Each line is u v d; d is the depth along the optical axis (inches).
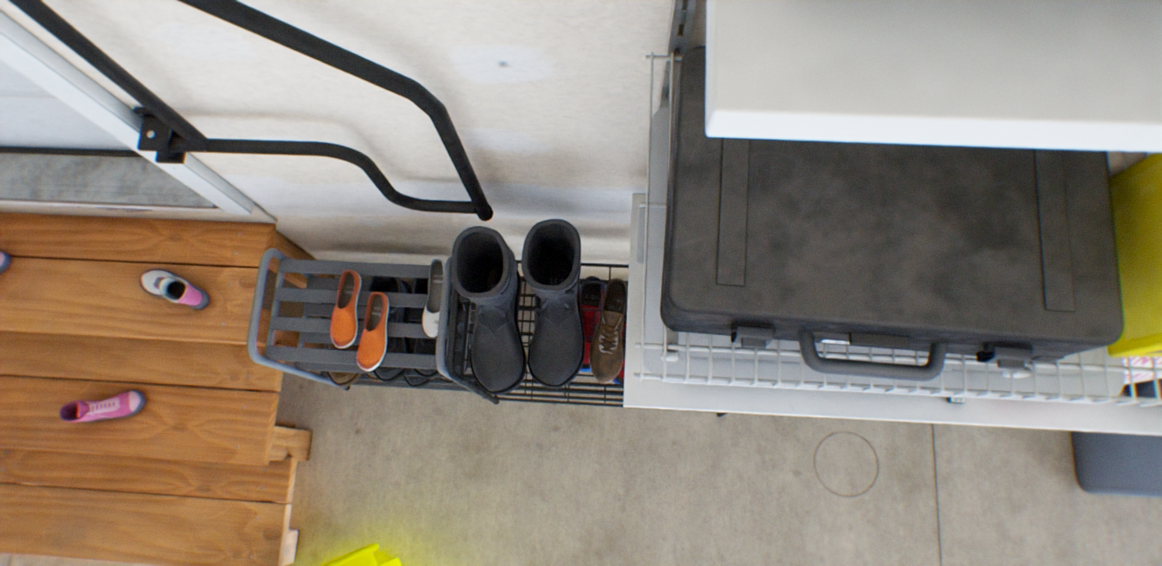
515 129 48.83
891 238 28.58
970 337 27.96
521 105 45.48
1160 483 68.93
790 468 81.91
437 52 40.03
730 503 81.31
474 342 61.14
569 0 34.83
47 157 66.68
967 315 27.66
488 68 41.38
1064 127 8.64
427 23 37.38
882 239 28.59
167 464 79.16
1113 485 74.54
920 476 80.93
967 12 8.94
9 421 74.39
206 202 64.66
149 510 77.98
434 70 41.93
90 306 69.96
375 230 72.91
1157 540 77.99
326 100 46.30
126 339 75.99
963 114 8.61
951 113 8.62
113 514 78.07
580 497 82.35
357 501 83.52
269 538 76.59
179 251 70.94
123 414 72.97
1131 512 78.82
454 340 60.17
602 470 82.97
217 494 78.06
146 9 37.53
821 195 29.19
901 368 29.28
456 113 47.05
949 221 28.63
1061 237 28.15
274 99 46.56
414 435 85.09
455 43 39.06
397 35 38.61
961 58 8.79
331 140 52.27
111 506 78.30
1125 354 30.38
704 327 30.87
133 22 38.78
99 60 38.42
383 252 80.74
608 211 63.43
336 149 48.69
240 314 68.94
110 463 79.52
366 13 36.81
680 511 81.39
